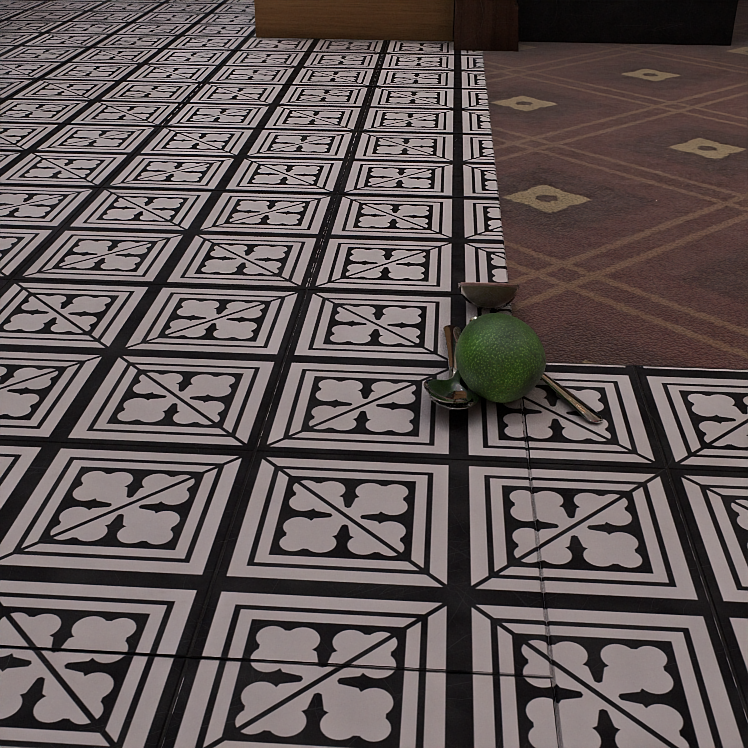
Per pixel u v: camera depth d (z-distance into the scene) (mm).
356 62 2020
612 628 601
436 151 1475
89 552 660
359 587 632
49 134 1541
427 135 1550
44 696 551
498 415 817
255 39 2227
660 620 607
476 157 1450
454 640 591
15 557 655
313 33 2236
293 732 531
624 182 1352
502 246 1144
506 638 593
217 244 1144
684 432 796
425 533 680
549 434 792
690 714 543
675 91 1817
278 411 820
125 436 785
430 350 917
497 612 613
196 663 574
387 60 2039
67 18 2449
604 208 1260
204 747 522
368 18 2214
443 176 1370
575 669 572
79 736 528
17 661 574
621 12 2182
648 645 589
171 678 564
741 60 2062
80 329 950
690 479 739
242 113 1660
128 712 542
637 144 1514
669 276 1071
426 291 1033
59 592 626
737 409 828
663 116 1661
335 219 1219
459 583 636
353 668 571
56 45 2153
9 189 1310
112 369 881
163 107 1691
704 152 1479
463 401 809
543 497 718
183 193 1300
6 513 697
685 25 2185
